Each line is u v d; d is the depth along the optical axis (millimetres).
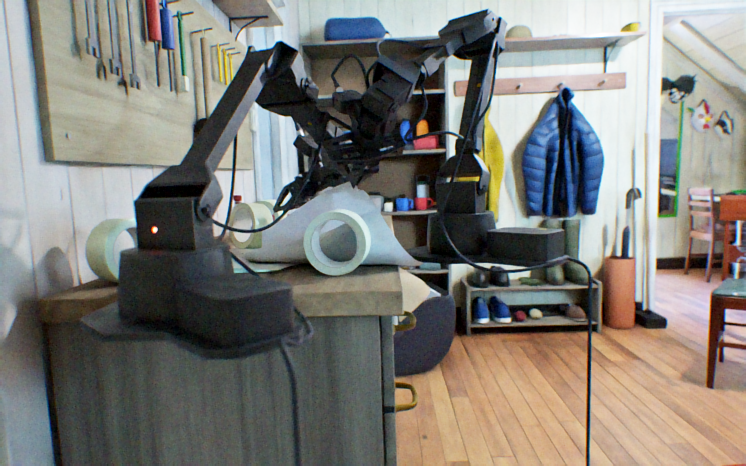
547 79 3382
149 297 570
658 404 2259
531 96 3420
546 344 3094
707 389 2389
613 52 3362
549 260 863
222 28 1704
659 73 3349
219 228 1664
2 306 718
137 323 570
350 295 732
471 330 3425
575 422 2129
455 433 2077
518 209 3507
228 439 782
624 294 3299
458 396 2421
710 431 2014
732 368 2620
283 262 980
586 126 3250
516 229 932
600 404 2281
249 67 759
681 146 5035
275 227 1126
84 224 919
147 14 1122
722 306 2331
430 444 2000
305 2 3426
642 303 3519
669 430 2034
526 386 2503
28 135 782
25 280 765
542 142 3275
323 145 898
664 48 4925
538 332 3327
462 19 993
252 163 2035
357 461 776
